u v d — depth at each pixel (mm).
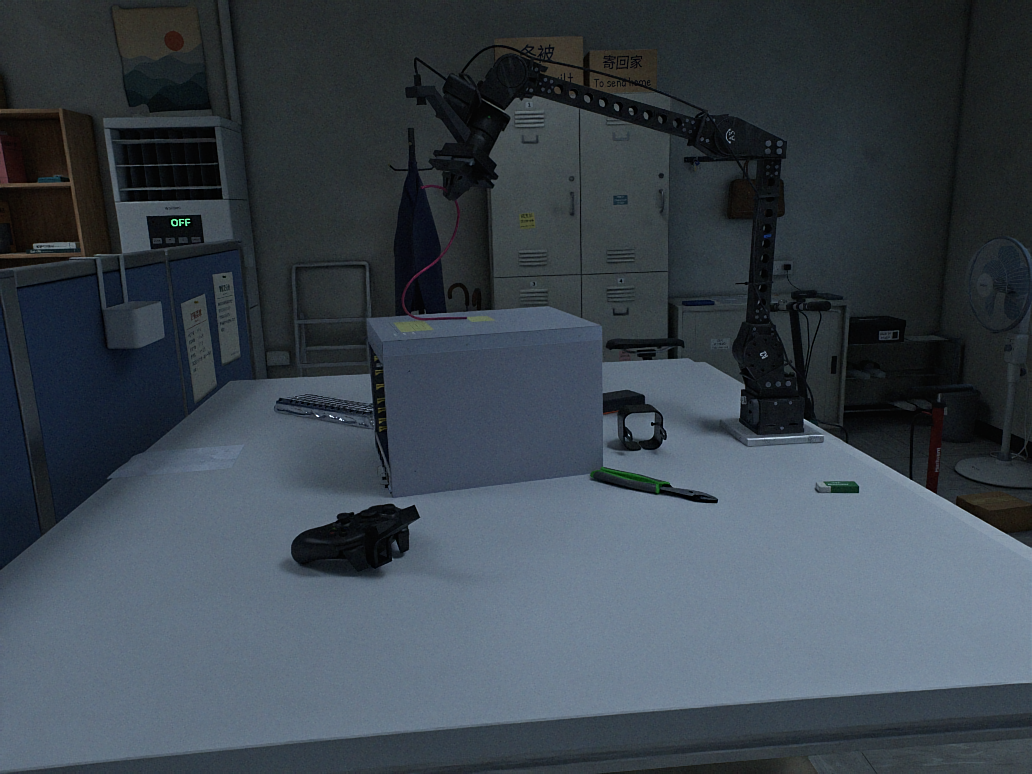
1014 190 3944
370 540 1012
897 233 4475
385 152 4242
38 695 776
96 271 1769
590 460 1341
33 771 676
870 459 1385
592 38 4170
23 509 1459
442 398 1251
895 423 4554
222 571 1025
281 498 1279
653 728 723
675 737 727
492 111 1352
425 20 4111
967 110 4286
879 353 4623
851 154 4368
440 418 1257
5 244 4100
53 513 1554
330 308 4407
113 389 1829
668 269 4022
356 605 925
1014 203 3947
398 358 1220
